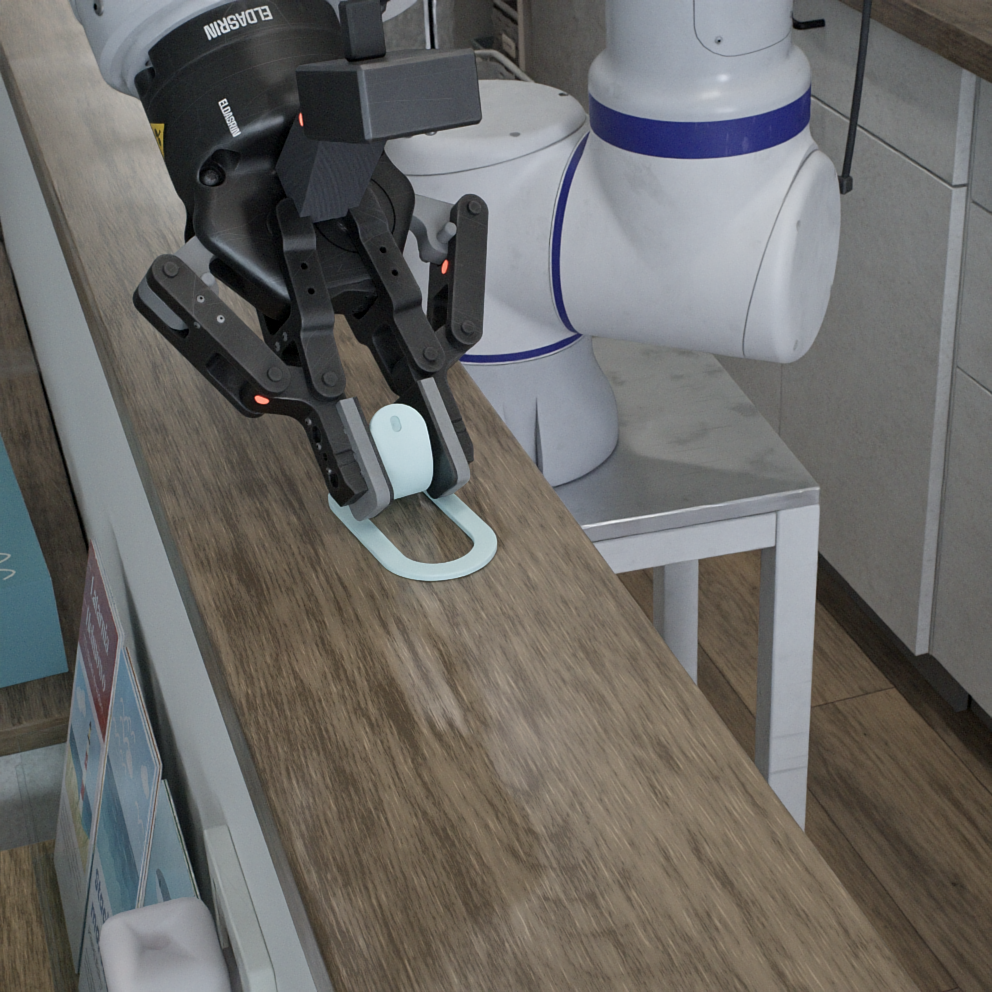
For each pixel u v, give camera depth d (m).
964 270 2.120
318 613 0.606
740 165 1.316
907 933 2.097
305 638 0.594
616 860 0.498
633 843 0.504
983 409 2.134
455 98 0.582
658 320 1.392
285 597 0.615
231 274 0.648
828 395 2.467
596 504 1.489
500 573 0.622
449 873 0.497
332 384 0.630
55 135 1.019
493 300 1.443
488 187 1.399
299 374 0.633
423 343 0.652
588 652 0.581
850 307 2.358
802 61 1.337
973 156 2.053
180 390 0.748
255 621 0.603
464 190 1.401
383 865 0.500
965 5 2.022
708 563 2.771
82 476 1.245
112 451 0.904
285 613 0.607
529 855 0.501
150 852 0.858
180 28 0.638
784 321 1.353
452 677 0.572
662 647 0.581
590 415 1.521
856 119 1.407
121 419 0.778
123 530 0.940
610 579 0.616
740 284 1.343
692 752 0.536
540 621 0.596
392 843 0.508
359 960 0.470
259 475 0.686
